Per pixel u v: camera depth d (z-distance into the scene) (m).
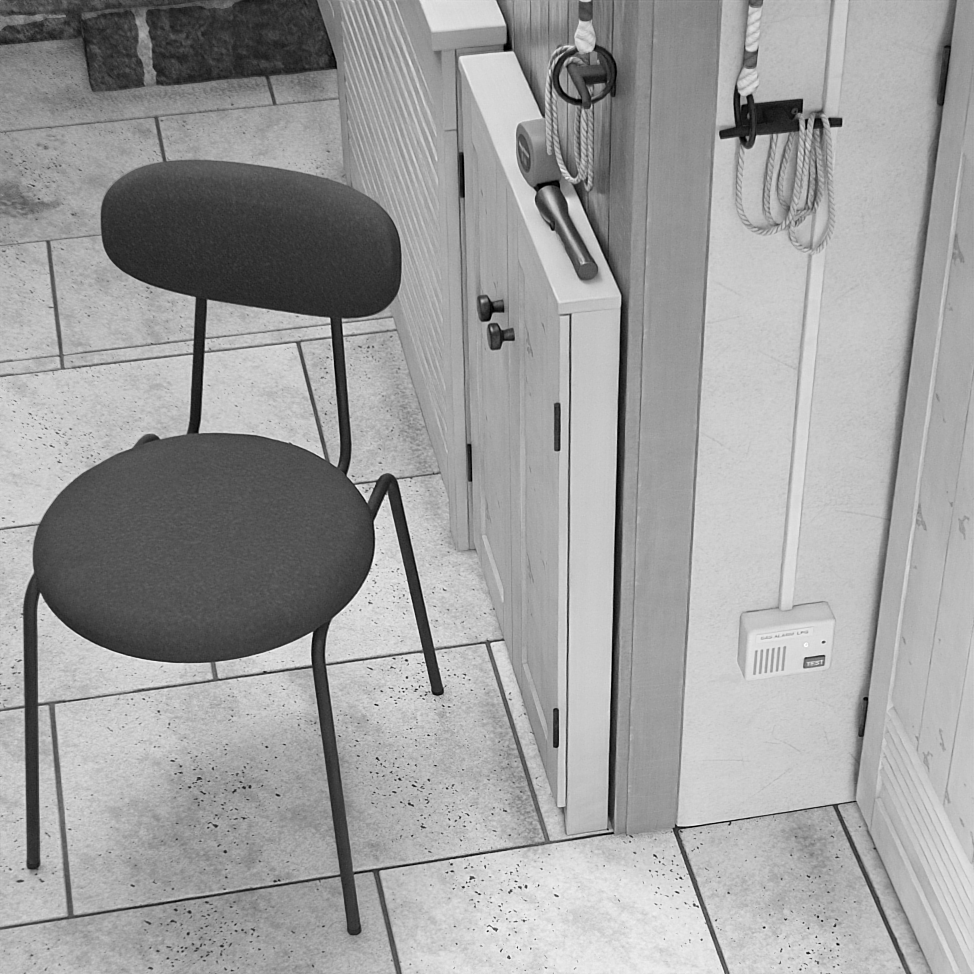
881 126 2.360
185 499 2.691
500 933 2.848
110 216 2.682
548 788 3.036
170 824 2.979
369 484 3.513
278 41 4.419
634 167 2.329
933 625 2.560
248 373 3.725
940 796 2.621
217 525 2.656
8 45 4.539
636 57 2.250
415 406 3.664
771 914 2.877
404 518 2.905
